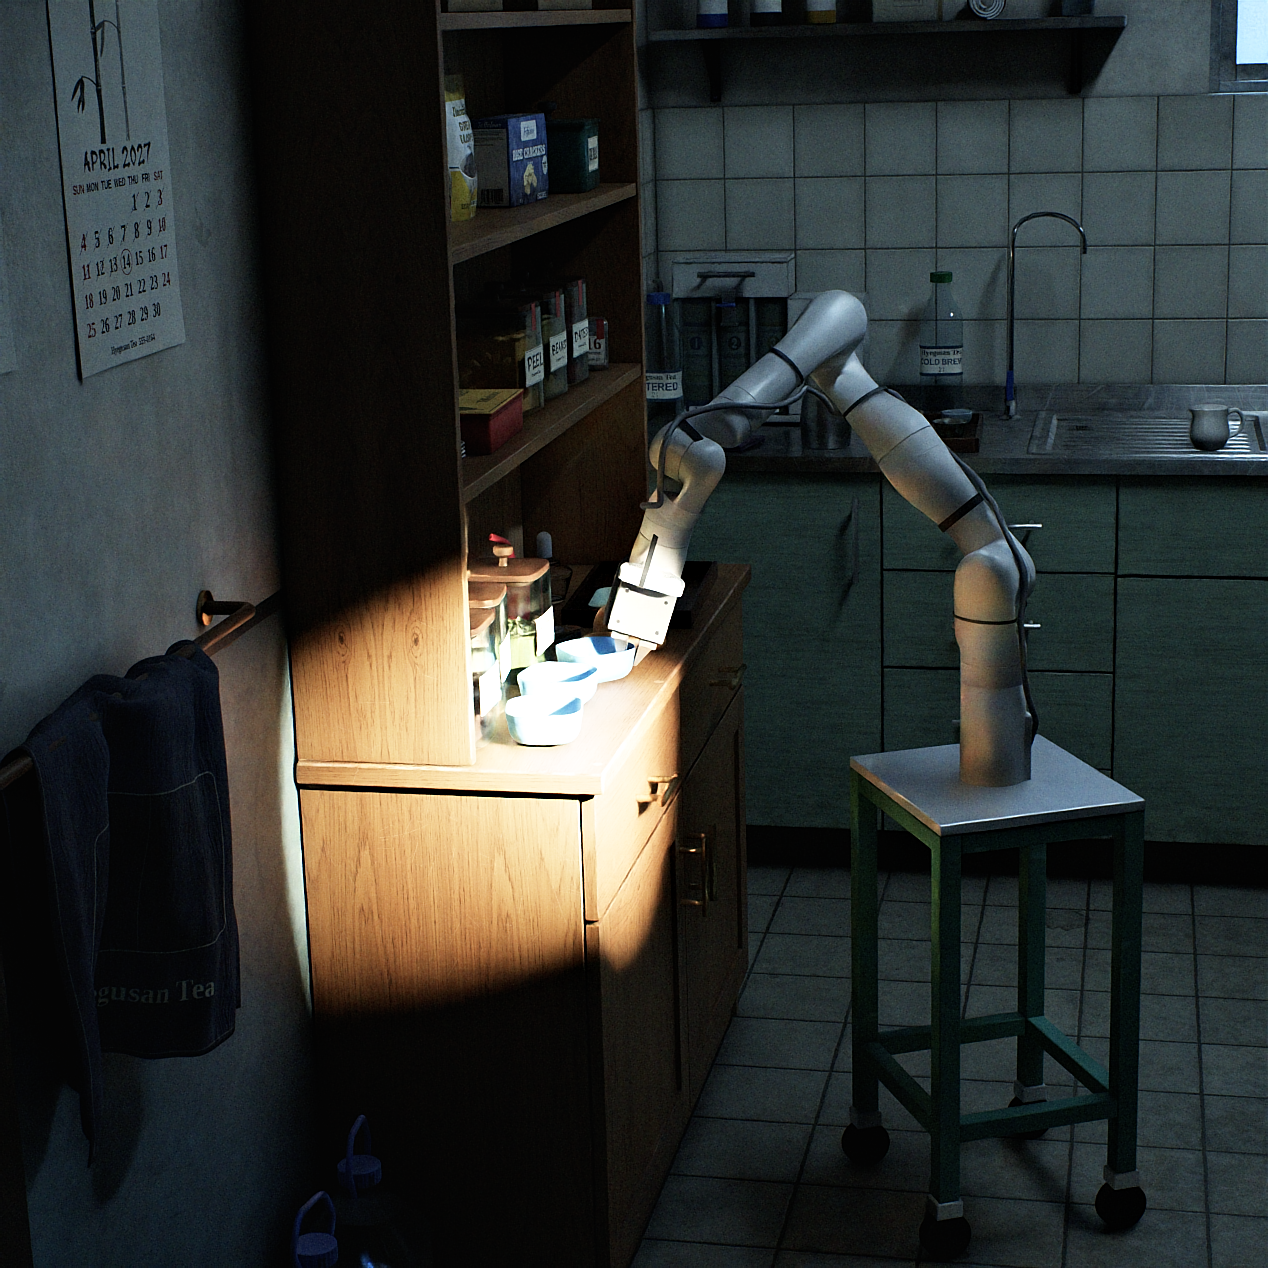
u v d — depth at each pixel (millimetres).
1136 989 3361
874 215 5084
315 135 2844
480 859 3028
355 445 2928
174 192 2632
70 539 2395
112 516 2492
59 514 2370
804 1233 3471
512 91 3910
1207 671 4629
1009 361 4980
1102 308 5031
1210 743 4662
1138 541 4596
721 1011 3946
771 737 4849
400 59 2800
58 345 2359
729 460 4704
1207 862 4783
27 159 2285
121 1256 2555
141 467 2562
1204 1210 3499
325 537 2966
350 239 2866
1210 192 4929
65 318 2373
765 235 5143
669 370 4752
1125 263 4999
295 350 2914
